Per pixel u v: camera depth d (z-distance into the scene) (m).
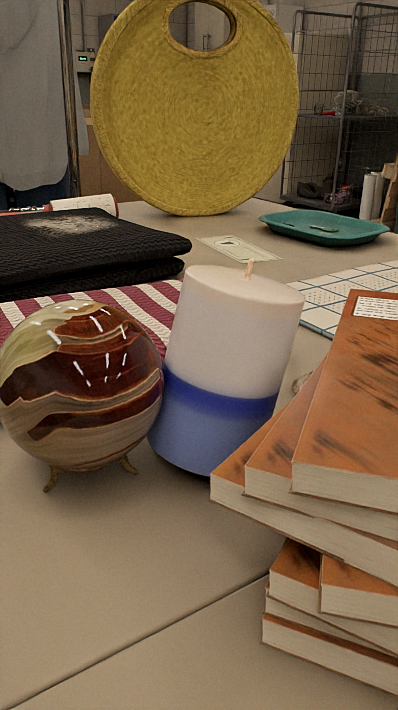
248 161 1.088
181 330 0.337
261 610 0.274
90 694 0.235
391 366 0.287
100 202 0.962
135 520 0.329
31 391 0.300
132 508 0.338
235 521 0.330
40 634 0.260
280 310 0.320
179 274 0.757
